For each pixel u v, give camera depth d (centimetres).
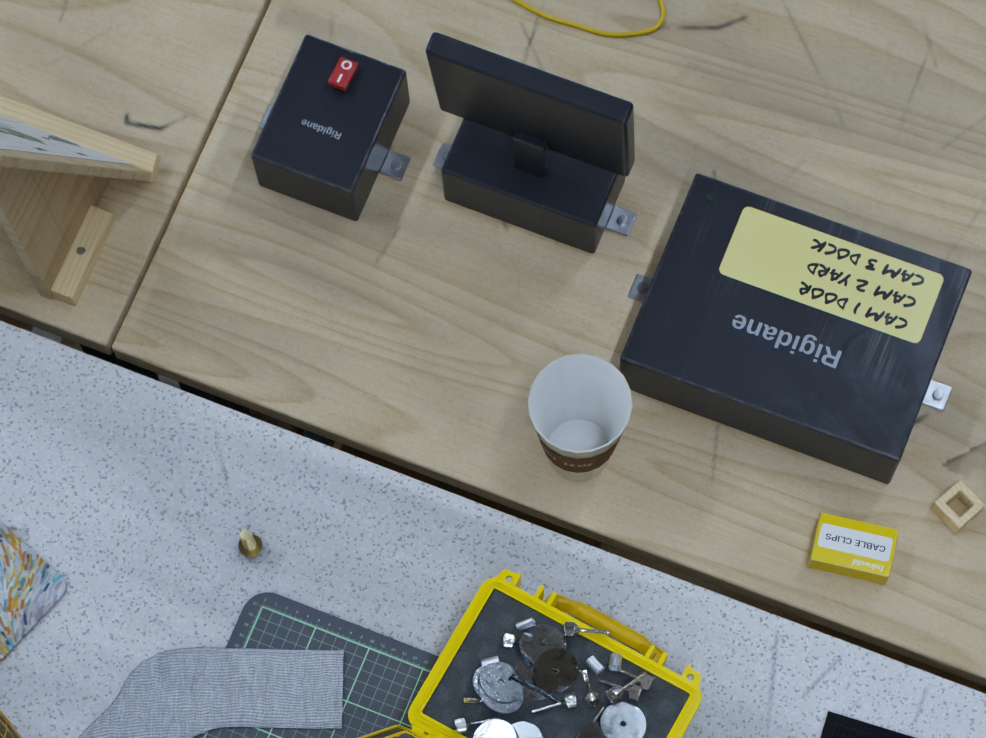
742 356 178.1
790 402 177.1
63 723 173.3
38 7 193.1
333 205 186.3
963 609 178.9
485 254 187.0
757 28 191.8
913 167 188.5
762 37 191.6
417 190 188.5
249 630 174.7
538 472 182.2
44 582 175.8
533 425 183.2
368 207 188.2
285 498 177.7
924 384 177.3
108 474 178.3
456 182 183.9
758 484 181.7
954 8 192.0
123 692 173.5
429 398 183.9
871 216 187.4
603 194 182.2
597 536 181.9
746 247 180.4
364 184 185.3
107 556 176.6
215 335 185.5
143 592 175.9
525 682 165.7
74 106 190.7
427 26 192.3
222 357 185.0
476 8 192.6
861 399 177.1
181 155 189.5
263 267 186.9
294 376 184.5
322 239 187.5
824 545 178.1
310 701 172.9
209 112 190.5
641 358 178.1
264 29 192.3
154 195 188.7
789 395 177.2
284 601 175.3
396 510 177.3
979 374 183.9
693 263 180.1
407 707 173.0
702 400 179.7
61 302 186.4
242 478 178.1
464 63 168.9
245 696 173.0
